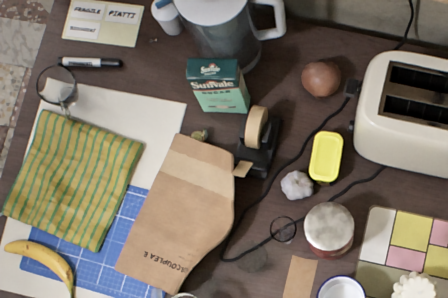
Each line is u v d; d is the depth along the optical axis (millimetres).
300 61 1484
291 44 1488
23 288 1437
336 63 1484
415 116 1354
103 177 1450
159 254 1437
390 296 1435
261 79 1480
